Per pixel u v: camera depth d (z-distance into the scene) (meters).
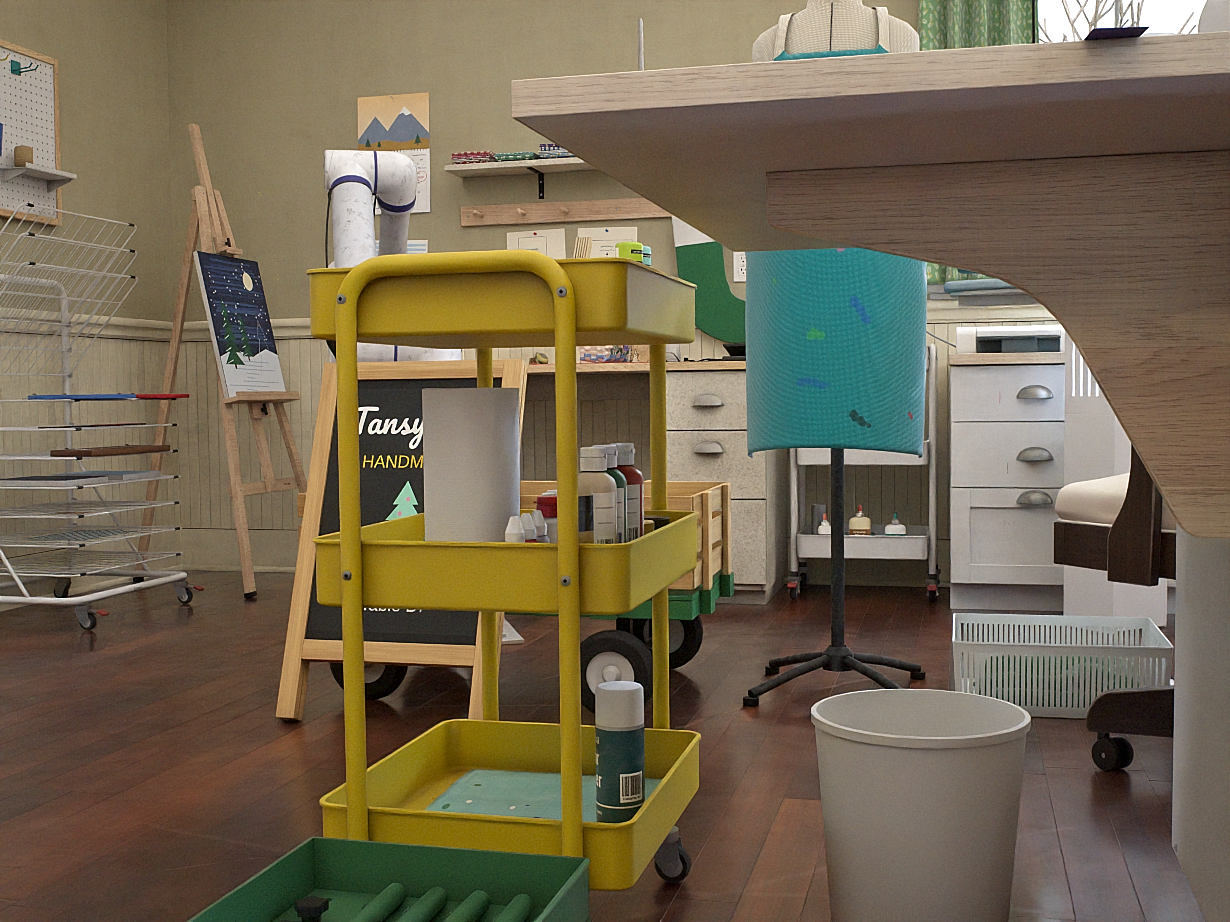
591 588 1.394
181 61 5.159
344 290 1.418
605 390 4.734
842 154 1.049
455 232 4.920
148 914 1.717
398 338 1.487
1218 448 1.050
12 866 1.898
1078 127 0.948
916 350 2.789
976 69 0.821
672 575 1.604
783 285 2.775
